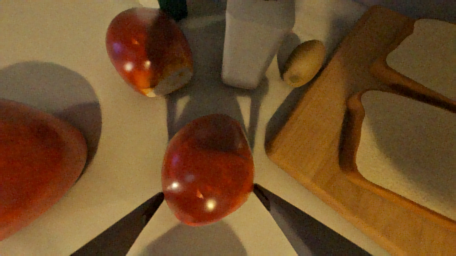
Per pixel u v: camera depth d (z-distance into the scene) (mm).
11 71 153
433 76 180
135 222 77
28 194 100
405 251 128
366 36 214
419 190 132
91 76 162
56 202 117
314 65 155
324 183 137
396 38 216
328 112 165
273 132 169
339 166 144
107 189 130
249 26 109
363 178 129
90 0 194
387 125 151
